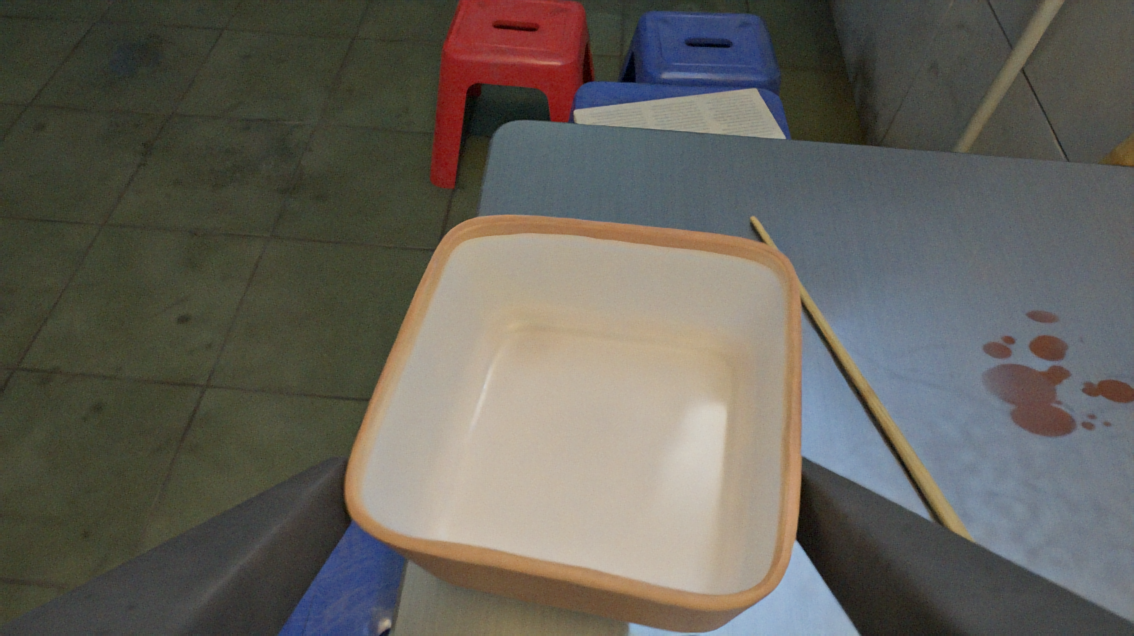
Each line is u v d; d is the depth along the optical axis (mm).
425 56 1552
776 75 1123
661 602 138
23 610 871
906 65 1257
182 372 1075
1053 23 853
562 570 142
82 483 968
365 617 468
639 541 186
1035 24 788
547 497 195
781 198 397
